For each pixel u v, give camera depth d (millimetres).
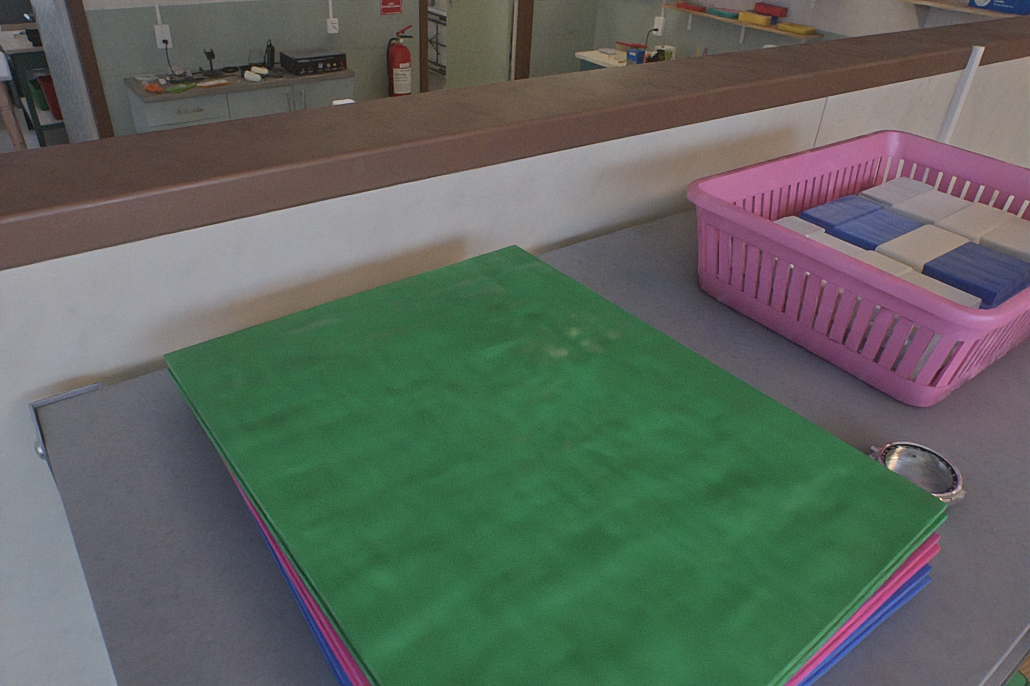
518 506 300
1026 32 1063
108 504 339
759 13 4507
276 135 485
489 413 350
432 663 239
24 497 440
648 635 252
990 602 319
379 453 323
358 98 4837
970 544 347
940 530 354
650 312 517
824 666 279
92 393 408
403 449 326
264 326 404
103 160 432
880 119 877
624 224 671
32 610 479
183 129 487
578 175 605
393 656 240
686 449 336
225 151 454
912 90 893
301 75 4129
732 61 762
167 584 304
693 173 699
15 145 4129
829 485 320
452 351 393
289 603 300
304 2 4331
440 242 548
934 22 3803
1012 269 500
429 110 551
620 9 5517
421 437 333
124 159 435
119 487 349
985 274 491
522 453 328
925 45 917
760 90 696
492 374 377
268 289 477
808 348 481
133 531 327
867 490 319
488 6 5553
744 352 480
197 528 331
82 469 357
